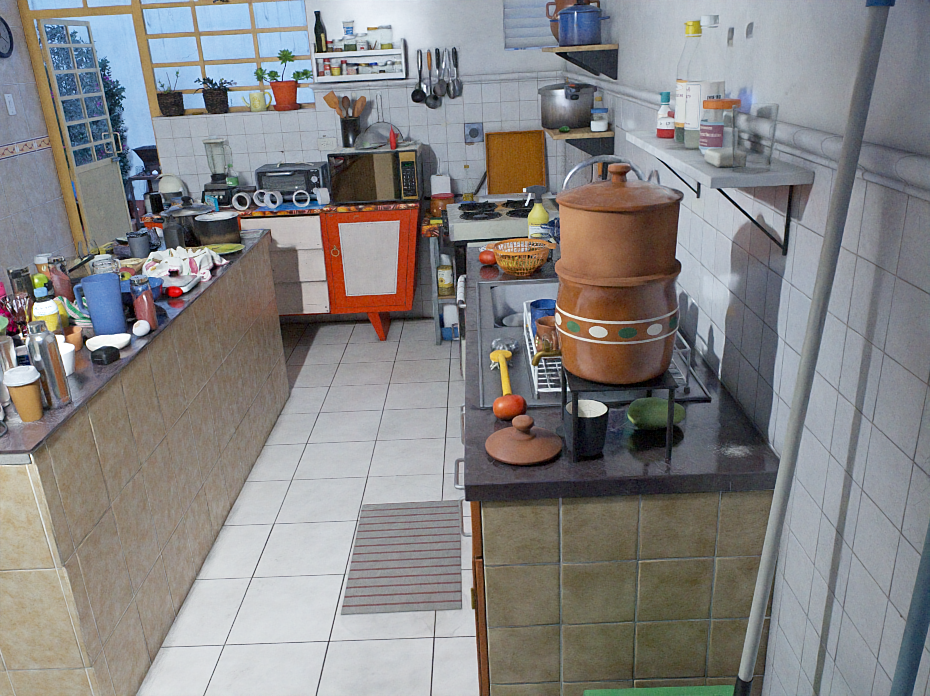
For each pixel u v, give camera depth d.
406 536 2.778
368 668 2.199
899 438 1.036
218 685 2.168
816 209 1.258
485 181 4.732
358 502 3.014
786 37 1.364
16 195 4.416
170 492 2.440
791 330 1.381
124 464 2.139
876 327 1.083
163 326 2.446
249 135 4.642
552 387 1.808
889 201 1.035
